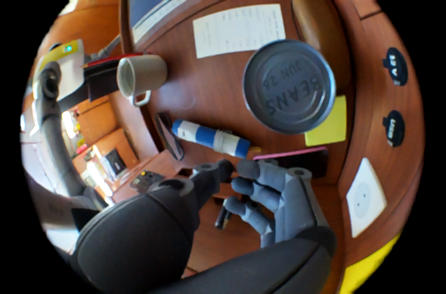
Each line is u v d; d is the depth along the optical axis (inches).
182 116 11.05
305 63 2.72
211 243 7.18
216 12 5.73
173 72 9.23
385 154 2.06
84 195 5.40
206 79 8.50
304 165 8.11
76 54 6.22
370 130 3.41
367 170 3.24
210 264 5.56
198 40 7.17
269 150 9.19
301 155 7.89
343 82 3.99
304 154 7.76
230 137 8.76
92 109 68.29
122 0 5.45
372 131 3.22
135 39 8.83
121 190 14.96
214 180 3.02
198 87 9.06
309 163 7.87
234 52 6.87
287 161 8.58
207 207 10.55
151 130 13.10
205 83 8.69
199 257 6.15
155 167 19.47
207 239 7.55
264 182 3.40
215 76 8.15
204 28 6.57
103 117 79.24
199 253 6.47
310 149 7.61
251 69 3.48
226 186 10.16
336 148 6.74
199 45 7.34
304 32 4.01
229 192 9.48
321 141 6.77
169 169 17.98
